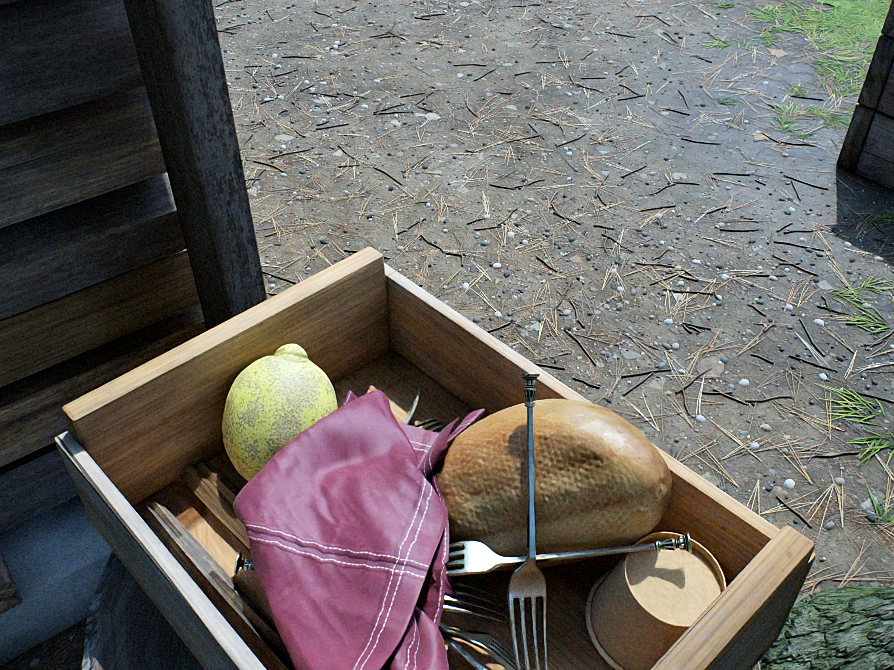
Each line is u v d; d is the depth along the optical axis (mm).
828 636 955
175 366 549
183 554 537
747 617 416
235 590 519
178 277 962
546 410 496
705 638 408
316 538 496
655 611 463
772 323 1461
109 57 783
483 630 515
